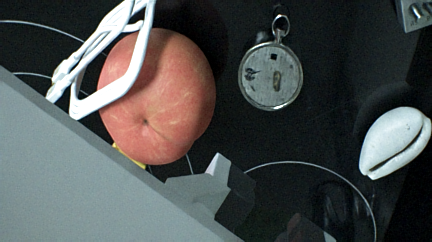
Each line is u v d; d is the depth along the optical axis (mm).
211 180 109
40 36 327
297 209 374
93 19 313
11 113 66
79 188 63
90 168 68
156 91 253
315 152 341
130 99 255
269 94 308
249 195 117
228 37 303
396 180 342
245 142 347
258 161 354
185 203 78
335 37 291
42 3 313
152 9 253
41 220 55
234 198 114
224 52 310
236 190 115
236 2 290
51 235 54
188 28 305
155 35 268
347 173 346
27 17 321
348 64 300
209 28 302
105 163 71
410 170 336
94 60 330
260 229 393
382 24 282
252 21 295
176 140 269
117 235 61
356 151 335
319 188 359
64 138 70
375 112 315
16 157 60
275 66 297
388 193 350
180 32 307
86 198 62
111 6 306
